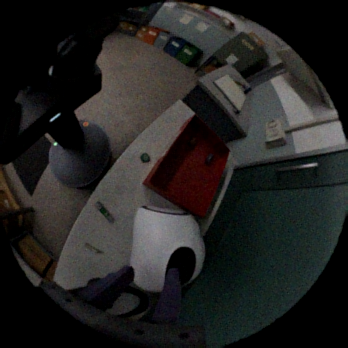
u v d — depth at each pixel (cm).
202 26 83.3
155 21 87.6
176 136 29.8
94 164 80.1
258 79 110.2
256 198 28.4
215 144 38.0
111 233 23.5
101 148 83.3
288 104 34.1
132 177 27.3
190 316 15.0
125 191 26.2
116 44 107.6
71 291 9.8
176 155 32.6
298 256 9.5
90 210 22.0
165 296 6.2
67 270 15.5
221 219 33.8
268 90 58.9
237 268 19.4
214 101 48.6
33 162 63.5
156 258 15.5
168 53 157.2
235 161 45.8
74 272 16.4
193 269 15.2
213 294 17.7
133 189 27.1
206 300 17.3
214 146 39.1
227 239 27.7
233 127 55.2
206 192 34.5
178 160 32.8
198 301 18.2
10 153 8.2
